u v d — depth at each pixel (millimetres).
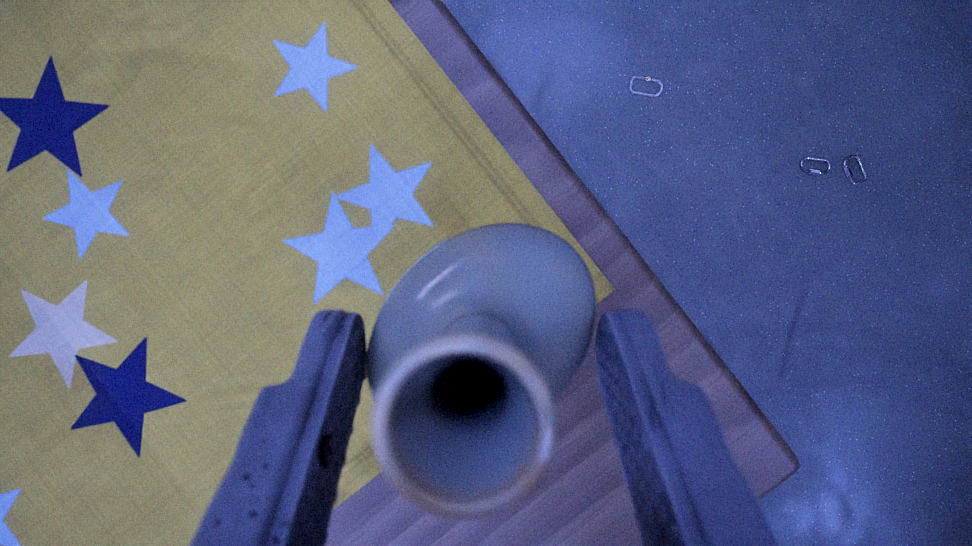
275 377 195
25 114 195
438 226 193
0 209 196
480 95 193
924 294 941
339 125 193
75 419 197
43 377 197
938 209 938
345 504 197
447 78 192
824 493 951
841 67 937
